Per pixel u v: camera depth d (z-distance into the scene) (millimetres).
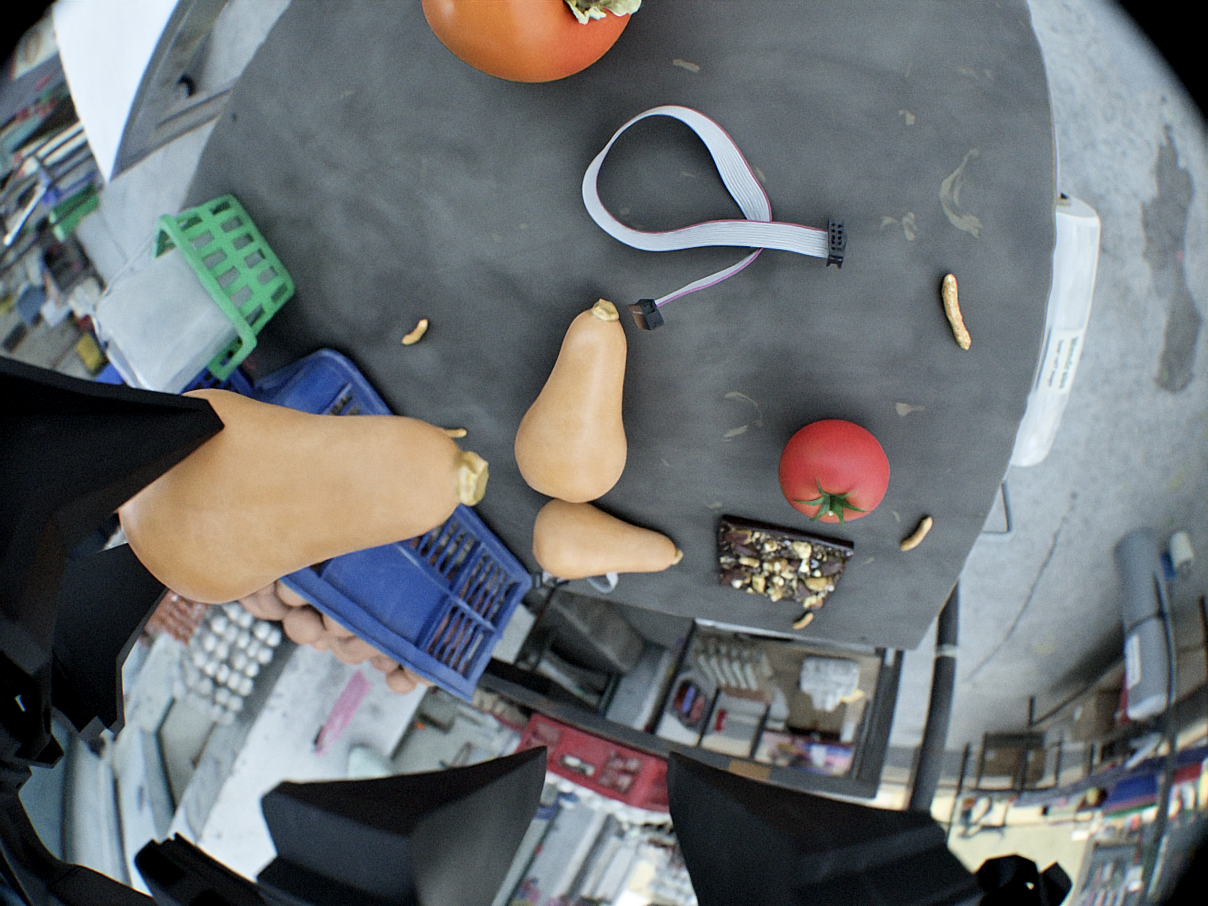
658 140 144
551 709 1093
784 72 101
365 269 267
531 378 293
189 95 780
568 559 347
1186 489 446
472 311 264
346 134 180
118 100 120
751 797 67
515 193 188
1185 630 608
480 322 269
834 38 82
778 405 226
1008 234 100
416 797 58
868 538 270
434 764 3350
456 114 159
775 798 64
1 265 1709
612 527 359
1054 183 72
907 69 77
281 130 184
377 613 399
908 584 286
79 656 72
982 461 181
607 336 211
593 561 353
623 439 259
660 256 189
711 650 1811
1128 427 545
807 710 2134
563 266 214
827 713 2059
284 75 148
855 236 140
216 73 731
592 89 134
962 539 227
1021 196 86
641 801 902
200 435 82
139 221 1625
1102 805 551
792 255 160
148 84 122
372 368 363
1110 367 509
